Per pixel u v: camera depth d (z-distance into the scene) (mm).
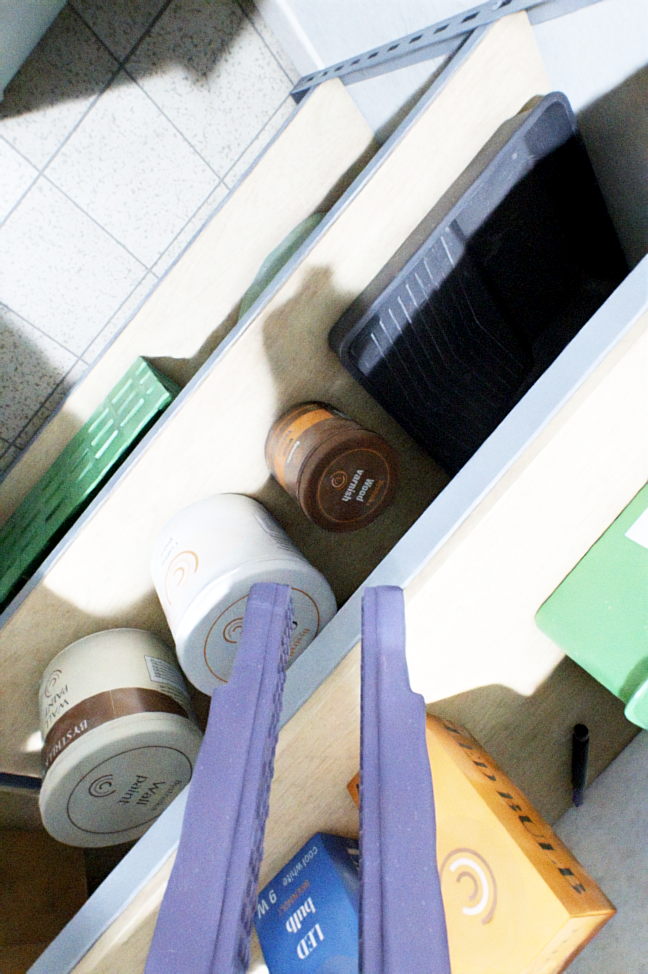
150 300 867
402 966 86
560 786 479
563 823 521
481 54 537
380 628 140
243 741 116
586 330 276
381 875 97
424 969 86
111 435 789
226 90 888
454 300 611
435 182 575
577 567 317
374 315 560
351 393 646
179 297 885
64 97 803
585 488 290
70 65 791
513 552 286
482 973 231
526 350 706
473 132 569
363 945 89
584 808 516
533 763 427
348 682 271
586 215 631
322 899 299
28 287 885
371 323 562
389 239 580
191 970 86
